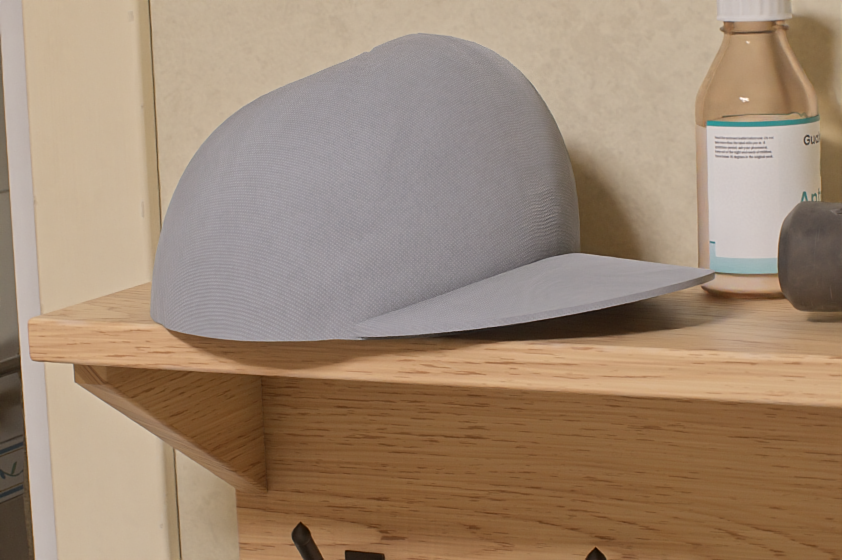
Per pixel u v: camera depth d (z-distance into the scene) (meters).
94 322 1.026
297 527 1.119
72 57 1.216
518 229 0.973
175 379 1.118
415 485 1.165
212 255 0.972
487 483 1.148
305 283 0.953
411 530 1.170
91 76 1.212
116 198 1.217
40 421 1.280
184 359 1.007
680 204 1.102
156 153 1.219
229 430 1.165
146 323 1.015
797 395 0.891
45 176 1.234
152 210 1.216
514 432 1.137
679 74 1.092
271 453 1.198
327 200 0.952
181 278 0.987
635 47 1.100
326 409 1.180
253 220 0.962
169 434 1.125
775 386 0.895
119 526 1.248
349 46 1.164
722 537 1.099
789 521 1.083
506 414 1.138
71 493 1.258
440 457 1.157
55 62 1.221
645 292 0.930
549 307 0.929
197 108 1.207
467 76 0.981
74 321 1.030
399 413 1.163
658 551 1.114
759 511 1.089
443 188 0.957
